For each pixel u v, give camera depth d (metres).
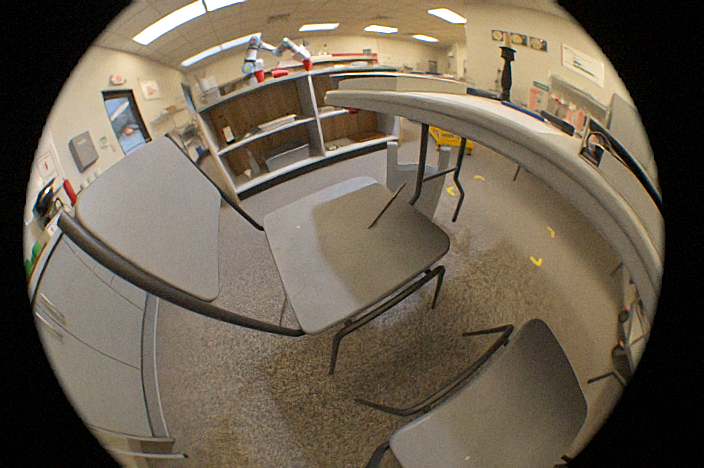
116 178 0.090
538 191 1.121
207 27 1.190
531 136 0.098
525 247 0.787
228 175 1.308
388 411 0.244
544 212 0.939
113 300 0.415
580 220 0.789
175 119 2.451
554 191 1.101
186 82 3.009
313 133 1.532
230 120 1.242
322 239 0.430
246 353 0.644
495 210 1.025
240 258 1.028
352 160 1.701
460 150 0.618
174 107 1.899
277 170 1.519
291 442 0.379
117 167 0.092
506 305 0.614
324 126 1.714
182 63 2.085
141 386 0.316
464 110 0.154
